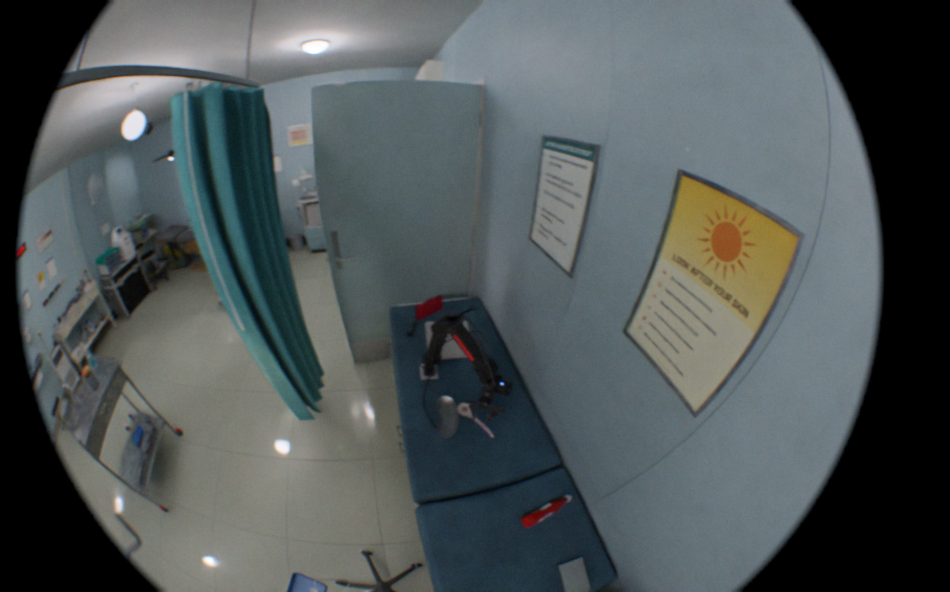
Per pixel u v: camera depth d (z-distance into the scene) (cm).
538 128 94.7
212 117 55.2
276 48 151.7
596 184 69.9
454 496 78.2
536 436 98.6
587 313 79.9
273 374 109.6
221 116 57.3
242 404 159.8
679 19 24.3
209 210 67.5
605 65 52.9
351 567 76.3
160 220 304.0
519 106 105.4
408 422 104.9
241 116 69.7
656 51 35.4
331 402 179.5
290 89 289.9
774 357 20.2
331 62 244.3
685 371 41.9
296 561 69.6
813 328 11.9
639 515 43.1
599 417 71.6
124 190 213.6
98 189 136.6
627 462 55.3
